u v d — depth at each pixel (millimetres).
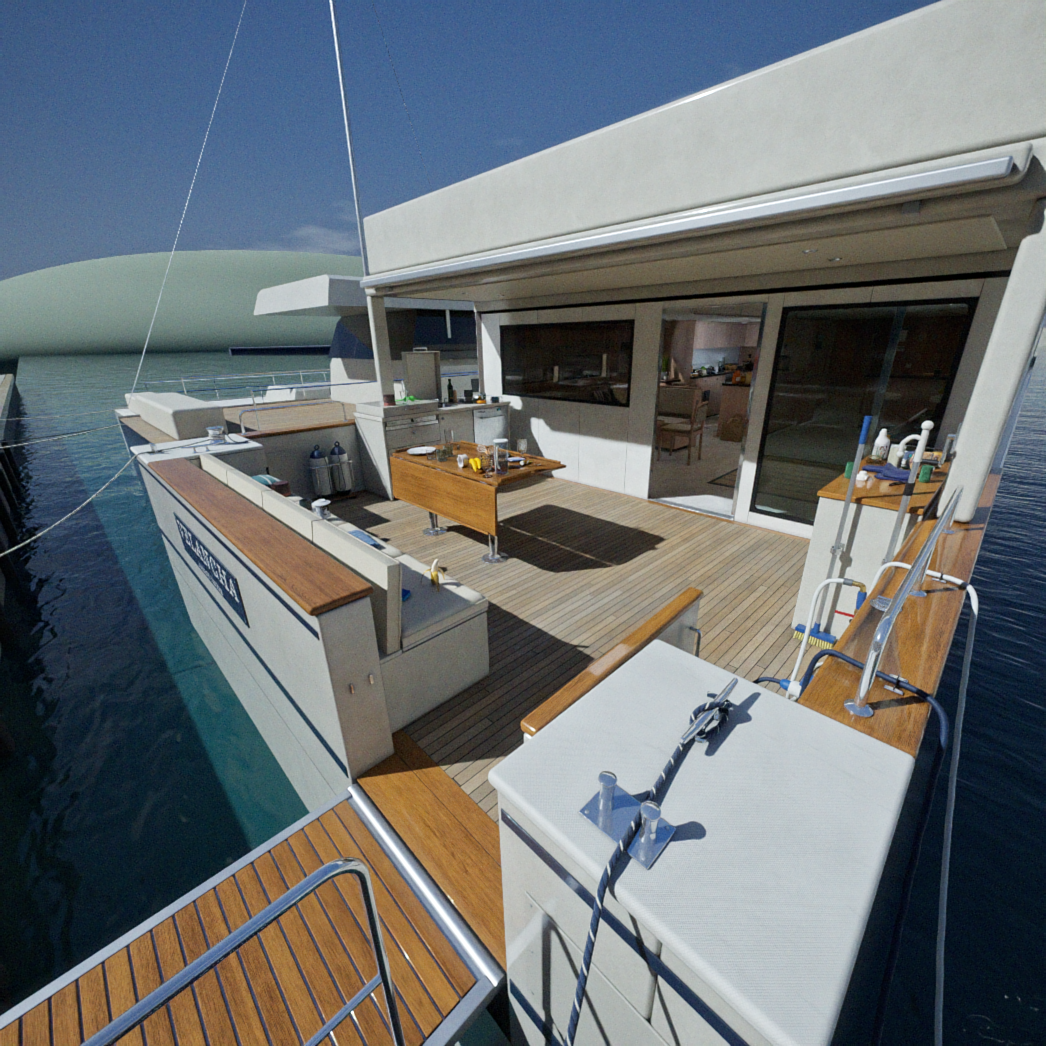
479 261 3675
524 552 3926
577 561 3752
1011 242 2694
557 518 4656
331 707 1811
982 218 2058
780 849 830
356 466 5516
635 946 806
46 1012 1258
